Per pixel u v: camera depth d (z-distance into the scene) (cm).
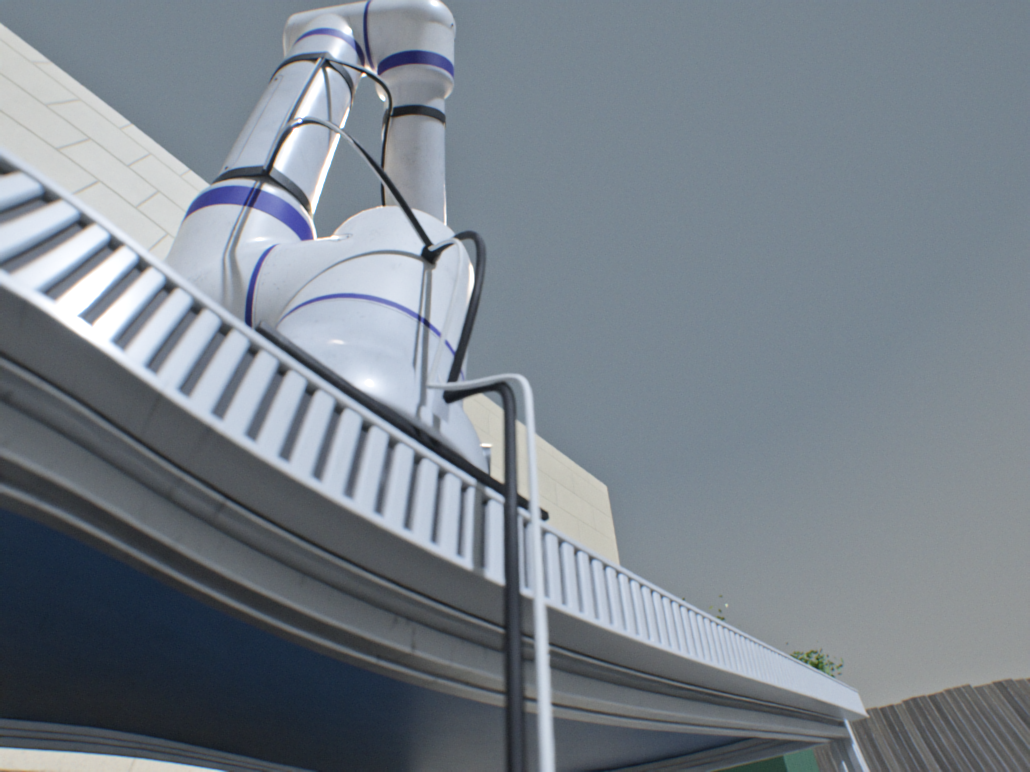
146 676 43.5
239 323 15.6
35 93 159.7
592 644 23.7
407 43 65.7
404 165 68.7
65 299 10.7
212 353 14.6
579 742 56.2
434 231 43.5
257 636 29.5
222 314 15.2
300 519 15.8
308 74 56.0
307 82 55.2
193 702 51.2
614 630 22.7
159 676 42.8
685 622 29.3
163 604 27.3
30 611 30.8
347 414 17.7
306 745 68.0
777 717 43.0
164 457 14.8
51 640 36.2
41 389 12.3
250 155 47.1
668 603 28.8
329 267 36.2
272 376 16.2
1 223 10.4
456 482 20.4
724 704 37.6
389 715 43.9
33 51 169.2
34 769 79.1
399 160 68.8
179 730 73.2
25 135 147.7
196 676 40.6
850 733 63.9
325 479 15.5
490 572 18.7
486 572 18.5
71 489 11.7
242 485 14.7
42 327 10.4
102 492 12.4
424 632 19.6
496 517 21.1
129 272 13.1
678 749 71.2
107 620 31.2
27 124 150.4
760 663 36.0
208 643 32.1
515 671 12.9
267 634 29.0
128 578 25.0
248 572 15.2
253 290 36.4
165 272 13.9
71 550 23.0
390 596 20.3
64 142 159.1
